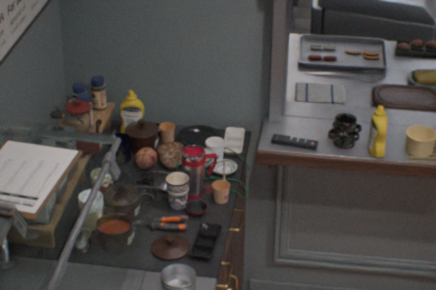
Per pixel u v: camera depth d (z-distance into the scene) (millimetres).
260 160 3398
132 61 3585
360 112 3637
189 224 3118
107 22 3514
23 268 2904
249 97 3592
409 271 3879
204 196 3259
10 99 3067
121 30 3523
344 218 3817
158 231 3082
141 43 3539
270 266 4002
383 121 3288
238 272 3767
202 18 3449
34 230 2930
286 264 3983
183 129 3610
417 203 3729
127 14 3485
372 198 3747
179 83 3605
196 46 3512
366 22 4627
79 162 3262
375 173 3685
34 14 3194
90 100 3418
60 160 2481
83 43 3575
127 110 3528
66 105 3228
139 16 3482
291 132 3502
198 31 3479
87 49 3586
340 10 4657
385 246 3861
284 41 3387
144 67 3591
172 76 3593
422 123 3569
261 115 3625
